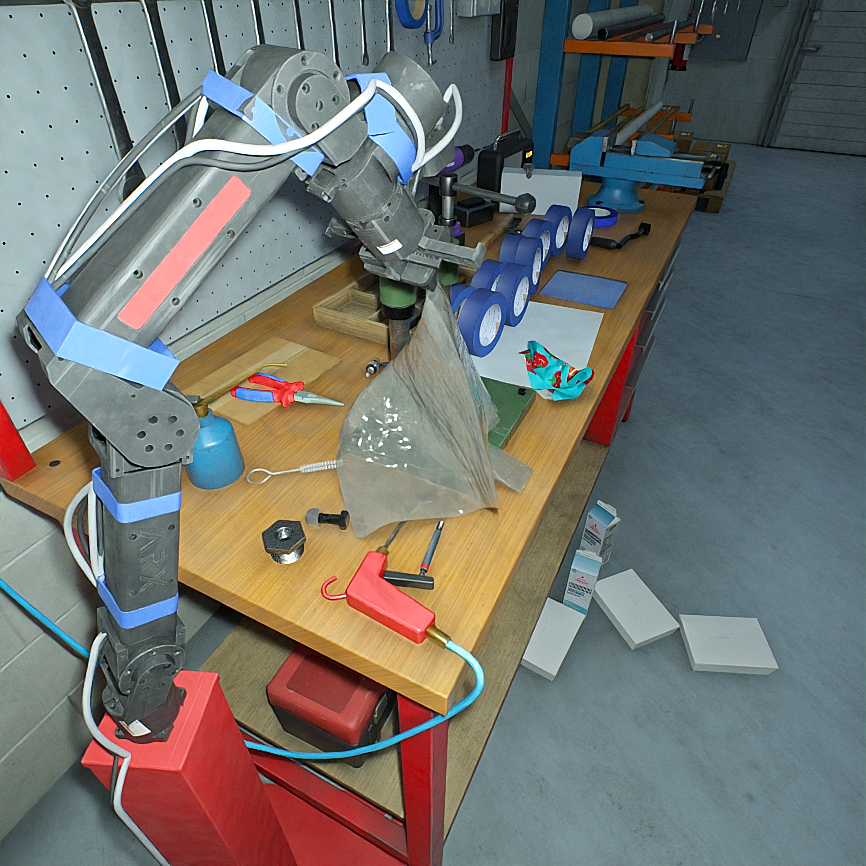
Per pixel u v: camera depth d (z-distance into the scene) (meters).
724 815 1.286
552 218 1.404
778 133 6.302
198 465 0.779
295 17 1.007
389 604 0.628
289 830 1.250
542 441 0.893
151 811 0.655
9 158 0.708
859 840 1.250
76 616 1.251
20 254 0.750
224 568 0.699
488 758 1.379
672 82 6.535
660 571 1.815
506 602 1.488
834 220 4.470
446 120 1.662
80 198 0.798
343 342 1.133
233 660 1.359
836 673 1.550
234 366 1.055
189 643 1.614
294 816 1.271
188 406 0.423
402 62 0.434
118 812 0.554
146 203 0.388
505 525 0.755
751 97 6.312
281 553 0.686
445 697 0.576
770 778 1.346
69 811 1.288
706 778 1.346
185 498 0.792
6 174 0.710
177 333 1.014
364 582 0.650
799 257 3.872
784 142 6.321
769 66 6.104
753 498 2.072
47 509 0.808
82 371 0.363
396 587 0.678
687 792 1.322
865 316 3.196
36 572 1.135
